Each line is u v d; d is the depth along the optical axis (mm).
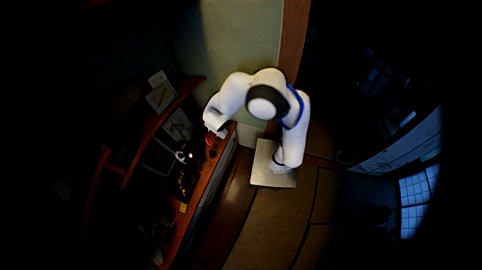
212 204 958
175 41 440
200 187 652
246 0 194
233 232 739
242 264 433
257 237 686
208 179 694
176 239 346
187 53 524
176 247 295
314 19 1576
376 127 1393
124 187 201
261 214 872
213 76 654
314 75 3077
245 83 277
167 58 515
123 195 291
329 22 1326
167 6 145
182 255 367
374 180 643
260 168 725
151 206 481
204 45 456
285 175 674
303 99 238
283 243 586
